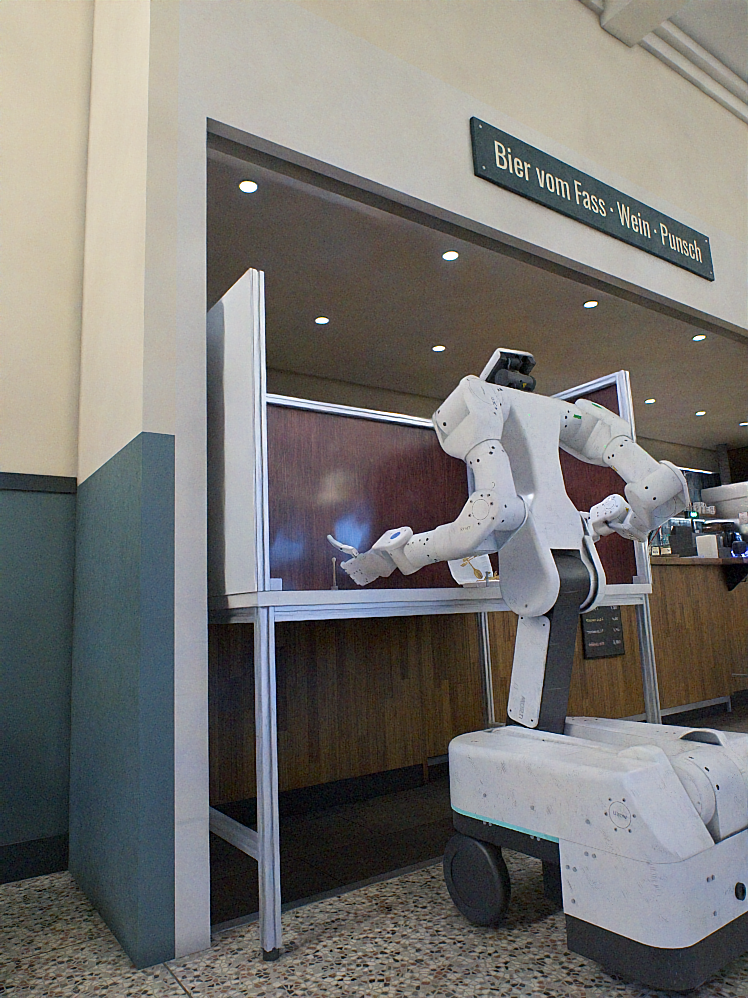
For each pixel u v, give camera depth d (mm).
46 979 1291
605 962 1171
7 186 2093
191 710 1459
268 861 1362
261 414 1513
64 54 2265
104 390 1830
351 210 3245
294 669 2401
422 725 2710
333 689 2476
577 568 1604
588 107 2767
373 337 4758
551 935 1388
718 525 7906
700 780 1233
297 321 4445
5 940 1461
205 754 1461
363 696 2543
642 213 2833
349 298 4154
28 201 2122
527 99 2532
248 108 1802
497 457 1484
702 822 1203
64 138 2220
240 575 1497
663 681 3652
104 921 1540
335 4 2048
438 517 2834
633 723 1670
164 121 1653
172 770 1416
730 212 3361
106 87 2072
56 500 2028
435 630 2825
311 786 2378
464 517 1489
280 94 1871
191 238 1643
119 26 1973
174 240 1617
